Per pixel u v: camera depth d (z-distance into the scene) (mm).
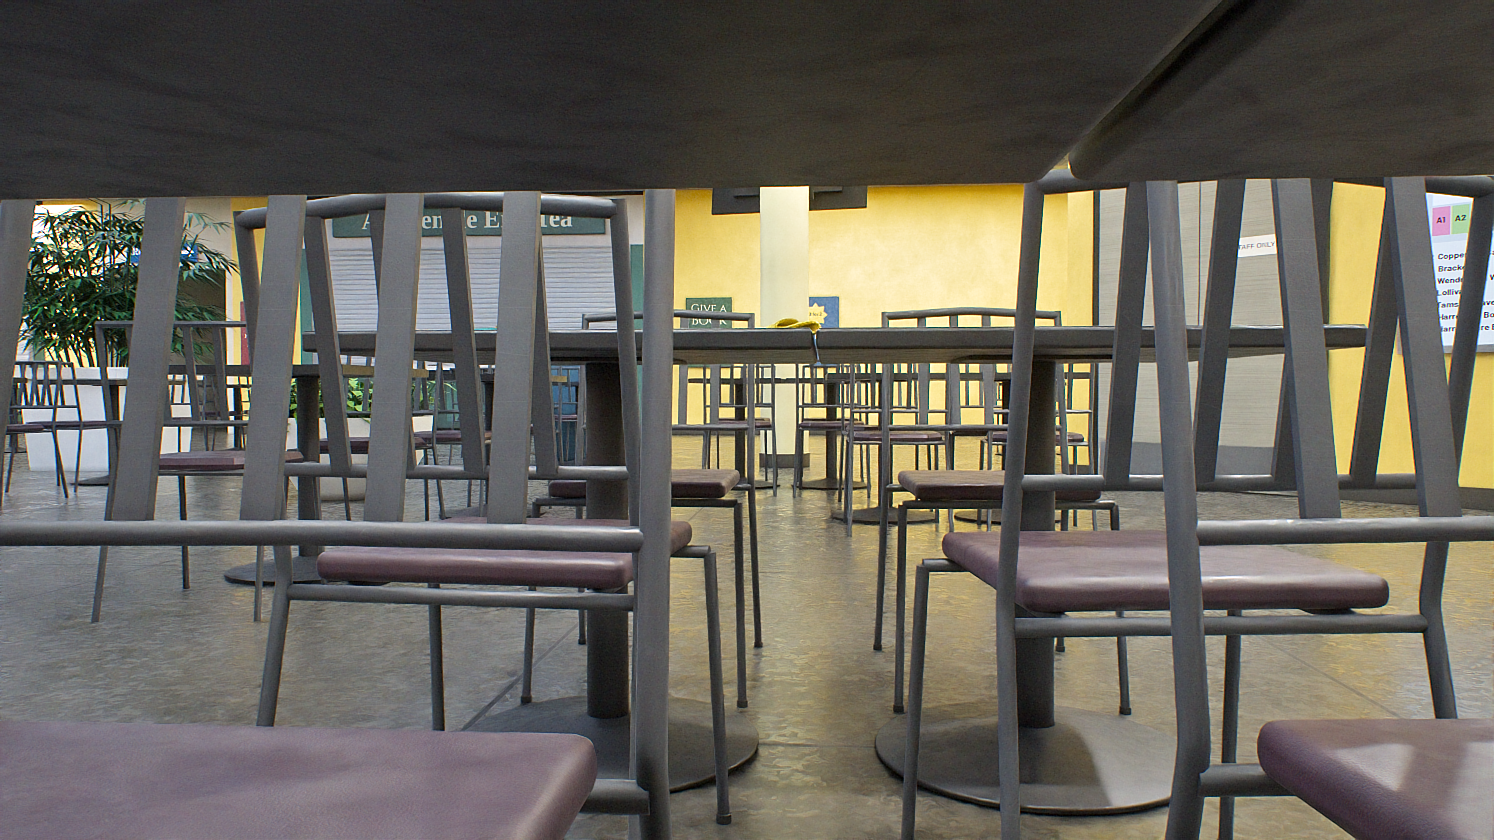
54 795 487
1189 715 620
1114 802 1608
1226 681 1442
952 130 243
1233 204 932
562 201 1062
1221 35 188
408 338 665
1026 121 235
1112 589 1047
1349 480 999
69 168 283
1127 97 244
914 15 169
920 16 169
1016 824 983
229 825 453
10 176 293
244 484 657
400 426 656
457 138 250
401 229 677
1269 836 1522
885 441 2537
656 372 625
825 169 286
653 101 219
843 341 1494
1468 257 975
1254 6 173
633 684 1127
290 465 1184
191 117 231
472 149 261
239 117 231
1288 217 687
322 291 1122
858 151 264
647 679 597
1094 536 1353
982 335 1479
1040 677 1825
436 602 1184
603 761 1752
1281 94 214
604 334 1520
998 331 1477
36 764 528
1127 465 985
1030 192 938
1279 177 297
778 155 269
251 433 662
